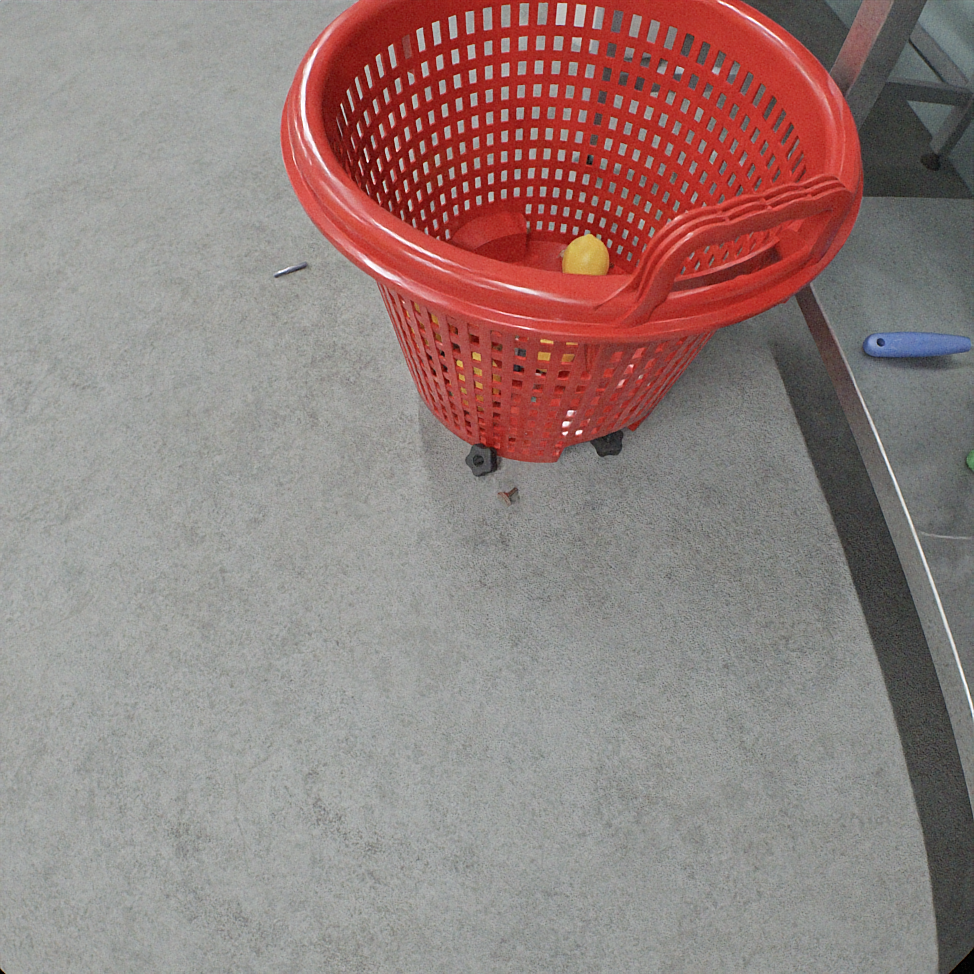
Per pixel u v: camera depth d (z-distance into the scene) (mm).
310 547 664
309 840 544
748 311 376
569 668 611
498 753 577
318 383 752
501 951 505
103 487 693
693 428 726
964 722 410
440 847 542
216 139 954
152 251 849
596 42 727
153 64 1061
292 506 684
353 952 503
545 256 827
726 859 535
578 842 544
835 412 736
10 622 624
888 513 490
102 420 731
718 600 639
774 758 572
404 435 722
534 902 522
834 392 748
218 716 590
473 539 668
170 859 532
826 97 447
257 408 737
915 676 601
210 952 499
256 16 1123
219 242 854
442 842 544
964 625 429
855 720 585
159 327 790
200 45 1083
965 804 544
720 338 781
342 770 570
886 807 548
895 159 948
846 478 698
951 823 537
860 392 515
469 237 773
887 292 564
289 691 601
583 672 609
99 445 716
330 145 448
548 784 566
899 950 488
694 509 682
